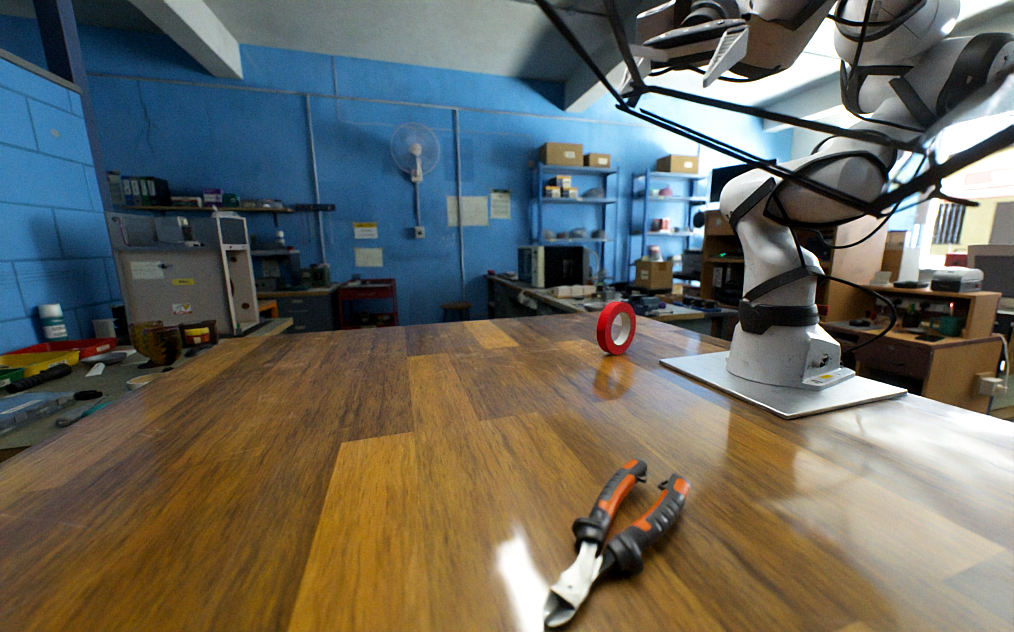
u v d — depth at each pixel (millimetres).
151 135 3016
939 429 509
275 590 280
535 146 3919
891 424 524
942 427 514
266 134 3234
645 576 288
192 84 3020
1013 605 262
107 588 283
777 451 459
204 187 3173
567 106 3853
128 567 301
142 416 572
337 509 365
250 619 258
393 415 567
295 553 313
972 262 2100
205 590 280
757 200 649
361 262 3627
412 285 3804
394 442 489
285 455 461
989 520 342
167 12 2219
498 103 3738
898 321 2194
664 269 2085
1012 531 329
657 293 2102
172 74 2988
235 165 3209
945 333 1848
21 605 270
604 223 4261
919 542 318
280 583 285
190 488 399
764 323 654
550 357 851
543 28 2904
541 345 954
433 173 3677
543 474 418
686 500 373
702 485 396
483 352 896
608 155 3881
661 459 444
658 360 822
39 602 272
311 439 499
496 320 1277
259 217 3324
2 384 968
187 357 1252
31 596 277
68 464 446
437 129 3615
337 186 3457
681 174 4118
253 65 3126
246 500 380
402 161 3402
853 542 319
